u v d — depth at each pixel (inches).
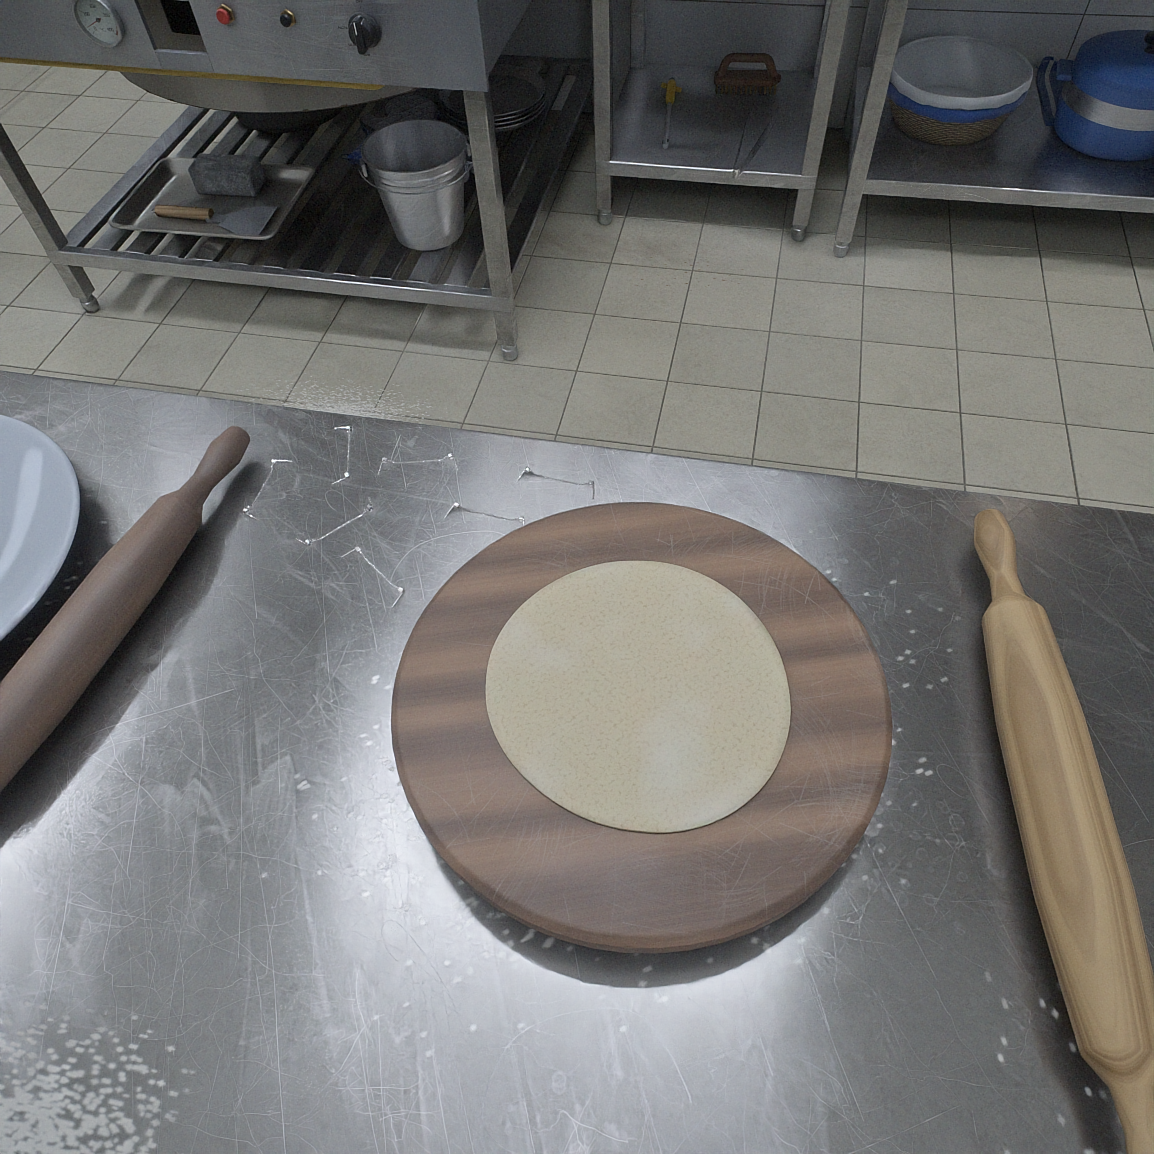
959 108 75.96
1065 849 16.23
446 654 19.46
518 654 19.29
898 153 79.45
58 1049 16.30
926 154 79.15
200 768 19.52
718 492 23.77
